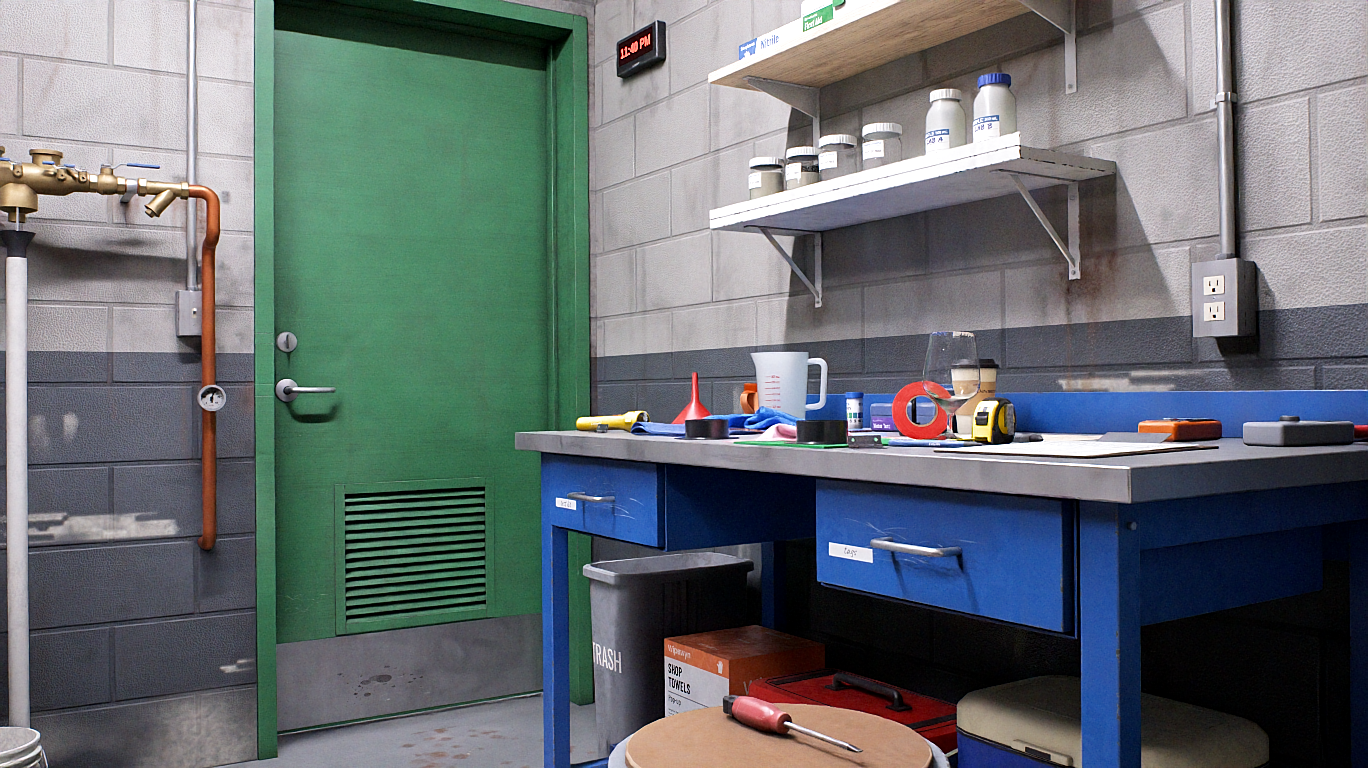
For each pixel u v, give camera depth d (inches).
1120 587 46.84
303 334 128.04
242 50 118.67
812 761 43.89
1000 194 85.02
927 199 87.02
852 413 90.95
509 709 137.22
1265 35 67.94
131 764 111.78
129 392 112.32
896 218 95.48
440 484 136.40
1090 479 46.06
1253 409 67.99
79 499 109.72
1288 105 66.77
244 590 117.96
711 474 79.70
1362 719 60.00
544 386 144.28
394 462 133.53
